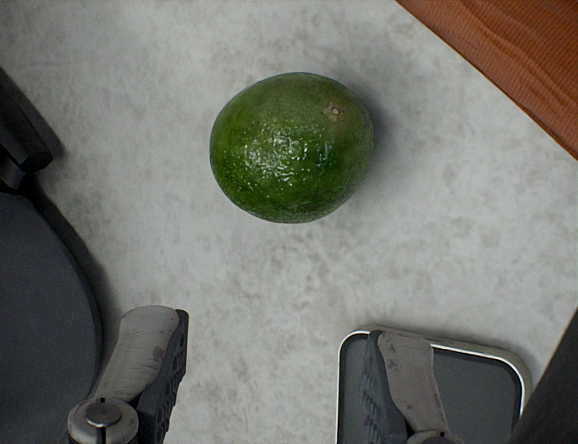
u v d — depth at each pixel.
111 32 0.375
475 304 0.297
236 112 0.285
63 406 0.380
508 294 0.290
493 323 0.295
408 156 0.303
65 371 0.368
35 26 0.403
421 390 0.161
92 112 0.389
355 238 0.321
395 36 0.299
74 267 0.384
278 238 0.341
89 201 0.399
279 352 0.349
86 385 0.385
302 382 0.345
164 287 0.380
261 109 0.278
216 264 0.361
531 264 0.284
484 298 0.295
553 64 0.262
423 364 0.170
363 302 0.323
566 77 0.260
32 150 0.381
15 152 0.380
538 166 0.277
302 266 0.336
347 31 0.309
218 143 0.288
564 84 0.261
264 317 0.351
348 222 0.322
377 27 0.302
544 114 0.270
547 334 0.284
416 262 0.308
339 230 0.324
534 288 0.284
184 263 0.371
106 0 0.374
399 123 0.303
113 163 0.386
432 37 0.291
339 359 0.320
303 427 0.349
